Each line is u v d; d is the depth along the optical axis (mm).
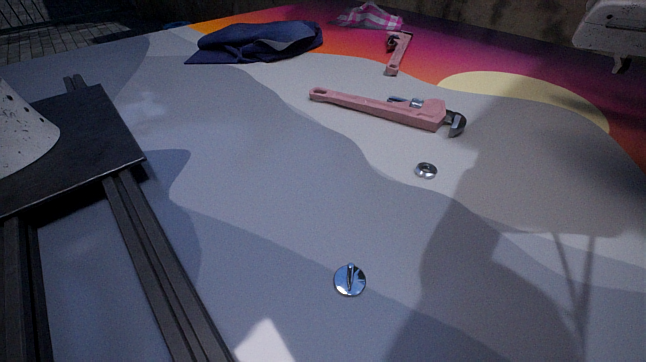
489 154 386
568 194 329
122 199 293
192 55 677
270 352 212
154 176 361
